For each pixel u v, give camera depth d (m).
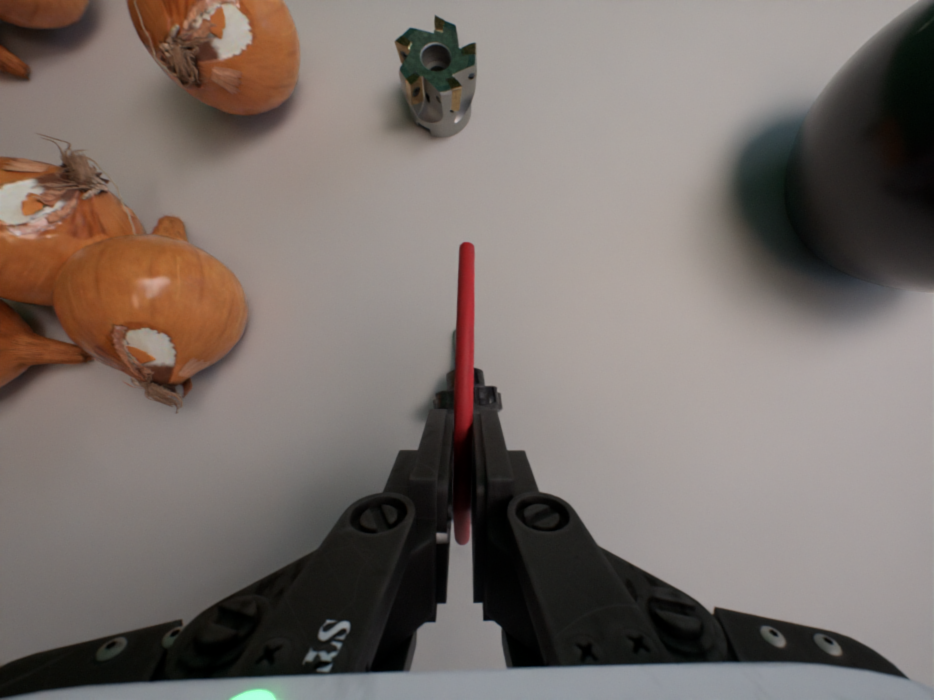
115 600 0.201
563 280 0.231
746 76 0.250
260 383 0.216
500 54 0.242
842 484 0.229
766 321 0.235
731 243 0.239
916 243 0.167
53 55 0.226
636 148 0.241
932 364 0.239
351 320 0.222
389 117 0.234
